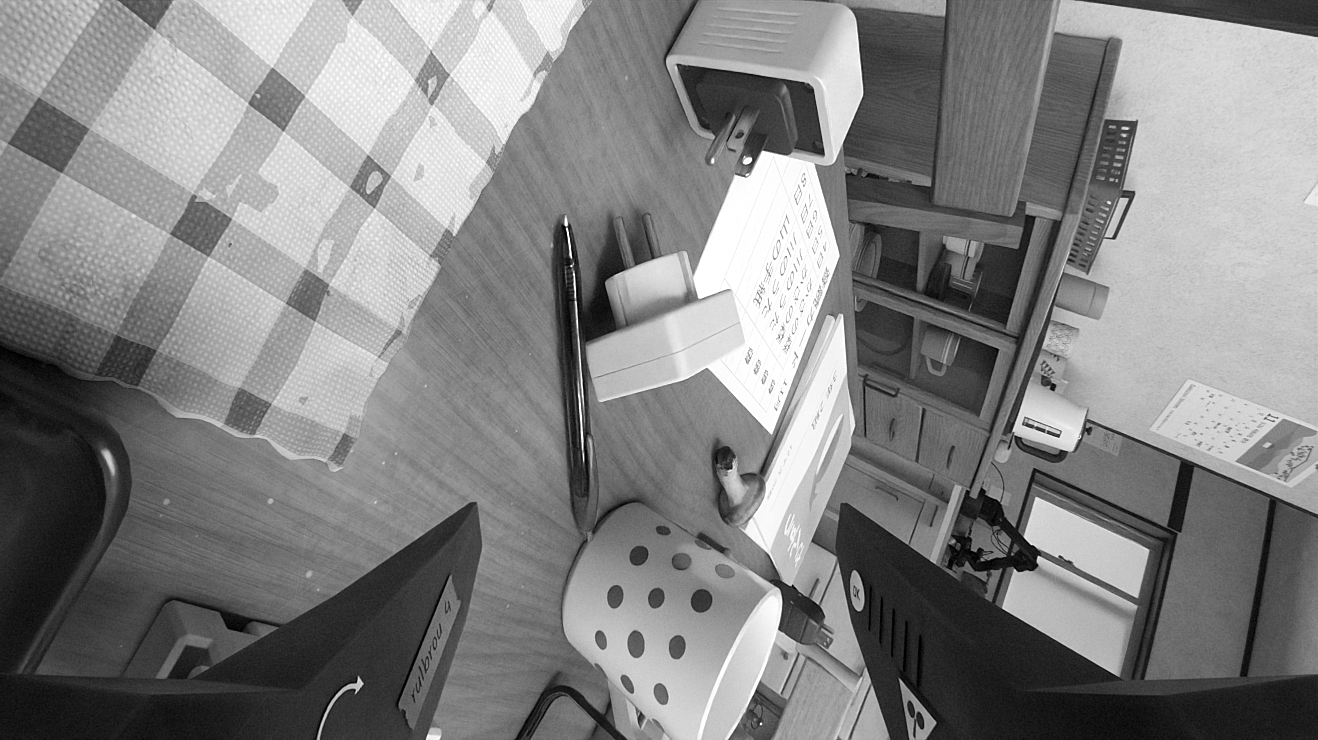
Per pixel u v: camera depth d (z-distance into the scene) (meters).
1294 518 2.383
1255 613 2.438
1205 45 0.888
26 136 0.086
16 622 0.097
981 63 0.467
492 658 0.248
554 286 0.215
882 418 1.808
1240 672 2.379
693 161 0.267
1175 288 1.274
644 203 0.246
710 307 0.222
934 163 0.563
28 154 0.087
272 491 0.146
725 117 0.225
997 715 0.070
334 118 0.131
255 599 0.149
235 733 0.056
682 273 0.228
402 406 0.174
